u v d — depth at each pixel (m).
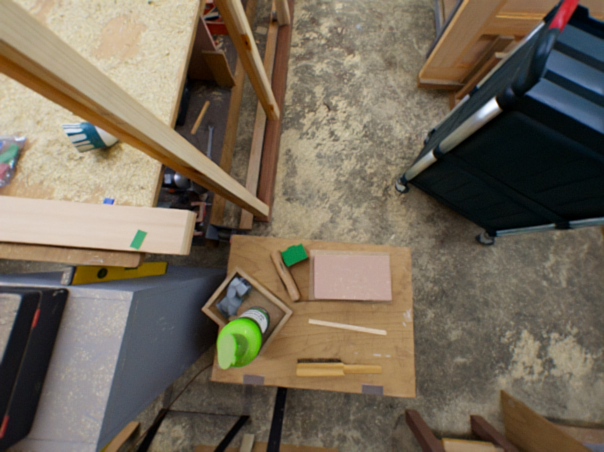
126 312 0.535
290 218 1.498
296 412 1.252
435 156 1.031
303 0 1.932
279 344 0.780
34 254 0.586
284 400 1.183
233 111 1.526
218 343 0.561
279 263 0.800
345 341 0.781
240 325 0.583
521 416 1.146
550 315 1.362
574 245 1.456
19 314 0.452
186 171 0.701
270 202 1.466
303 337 0.784
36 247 0.590
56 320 0.519
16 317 0.448
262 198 1.469
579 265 1.428
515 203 1.010
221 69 1.326
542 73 0.570
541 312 1.366
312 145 1.621
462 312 1.366
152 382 0.641
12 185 0.629
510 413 1.205
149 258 1.444
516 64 0.771
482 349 1.321
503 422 1.240
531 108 0.661
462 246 1.456
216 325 1.087
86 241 0.545
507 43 1.290
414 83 1.740
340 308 0.805
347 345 0.778
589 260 1.434
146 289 0.590
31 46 0.299
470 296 1.387
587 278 1.410
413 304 1.377
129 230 0.551
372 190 1.542
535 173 0.832
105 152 0.650
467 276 1.414
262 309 0.773
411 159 1.596
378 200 1.528
